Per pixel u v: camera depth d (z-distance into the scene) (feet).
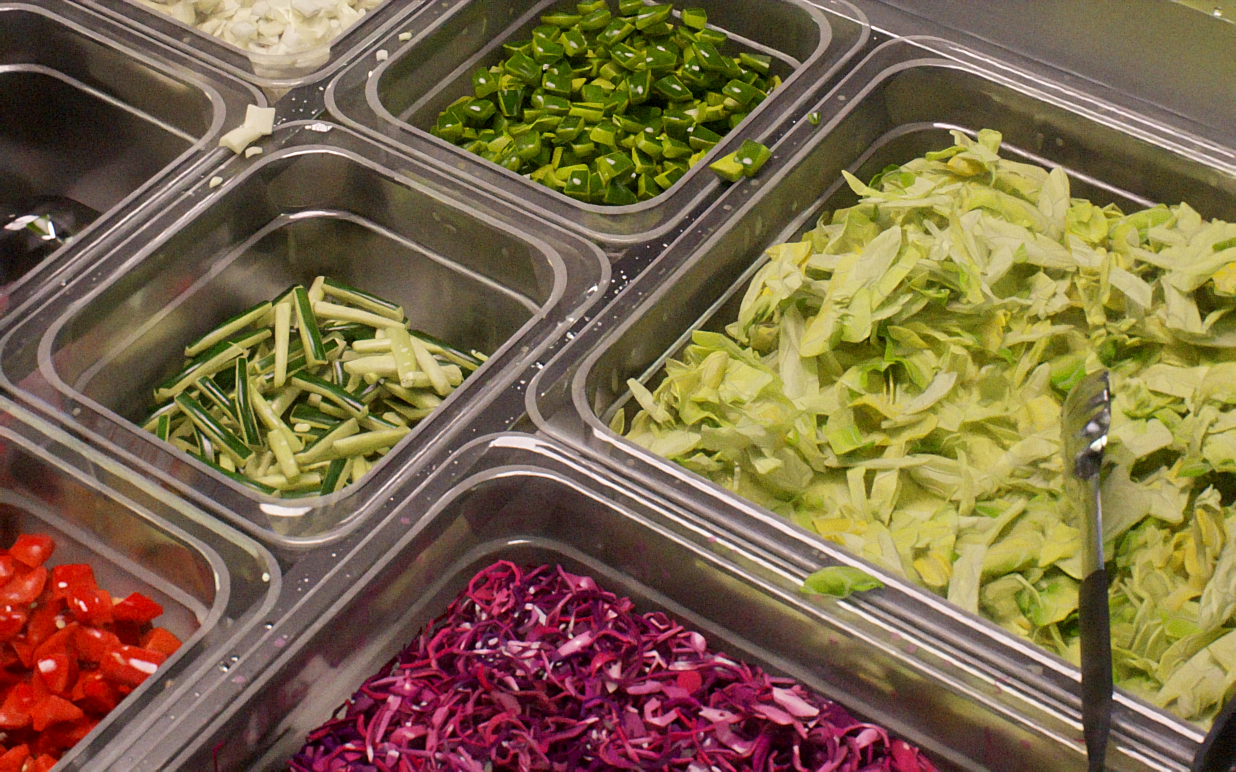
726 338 3.100
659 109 3.575
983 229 3.275
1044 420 3.128
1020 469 3.048
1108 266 3.204
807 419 3.087
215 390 3.201
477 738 2.699
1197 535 2.815
